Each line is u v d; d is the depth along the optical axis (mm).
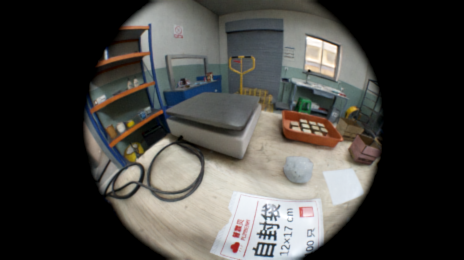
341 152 216
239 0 1170
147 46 854
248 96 358
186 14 1108
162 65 1250
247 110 248
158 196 136
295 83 1907
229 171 213
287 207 121
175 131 292
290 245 60
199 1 1076
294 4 932
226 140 215
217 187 179
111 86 589
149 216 97
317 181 162
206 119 212
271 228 97
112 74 549
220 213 132
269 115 452
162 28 899
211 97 356
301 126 334
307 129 314
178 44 1354
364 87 1207
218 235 96
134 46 669
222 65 2901
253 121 281
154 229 79
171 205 132
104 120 578
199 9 1276
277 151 260
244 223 115
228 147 225
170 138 312
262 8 1437
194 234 93
